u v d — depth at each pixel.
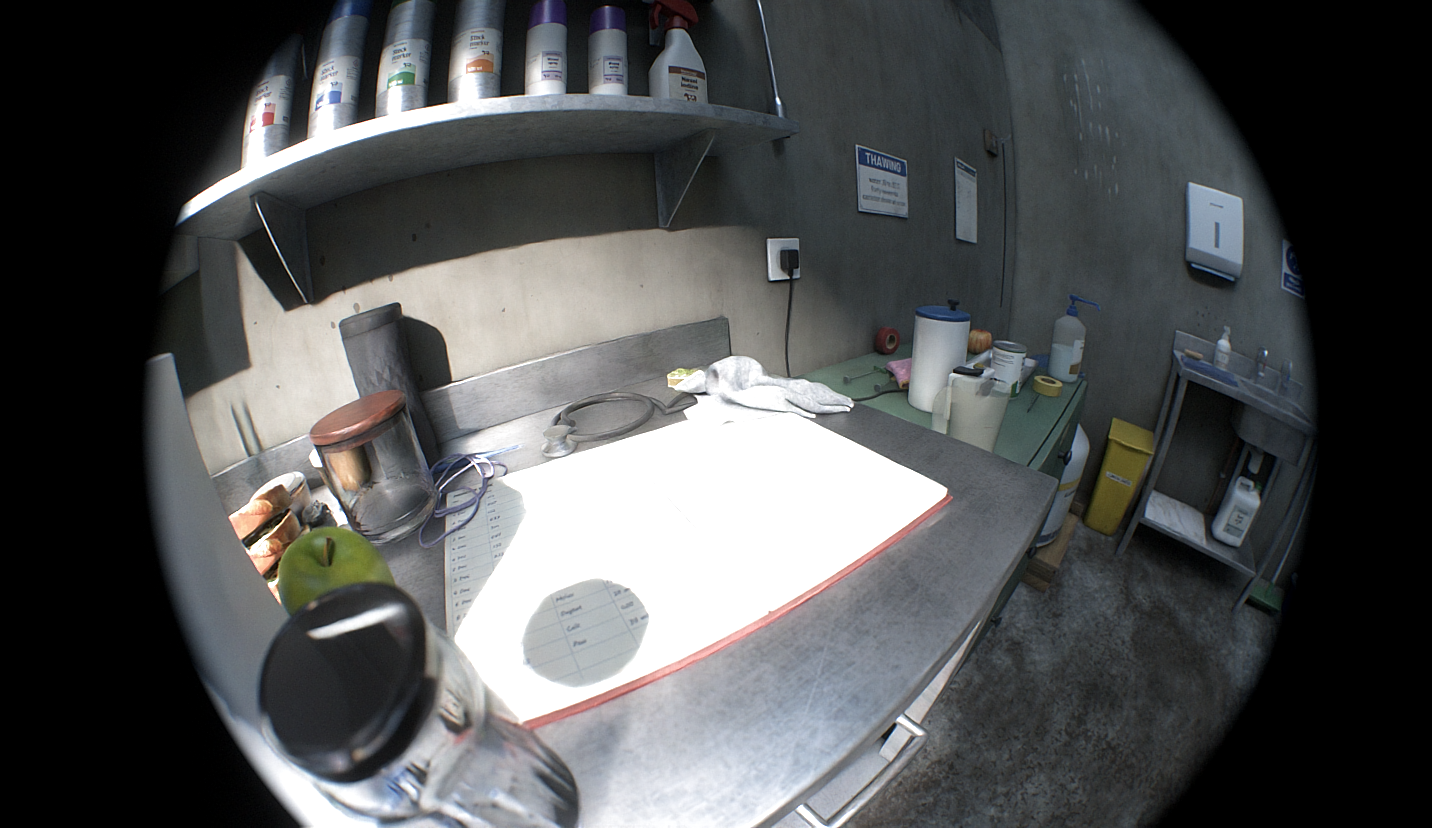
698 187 0.639
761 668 0.210
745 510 0.331
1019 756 0.659
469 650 0.198
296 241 0.279
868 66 0.756
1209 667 0.545
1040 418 0.654
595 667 0.198
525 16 0.353
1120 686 0.705
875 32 0.728
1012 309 1.753
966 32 0.963
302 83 0.190
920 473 0.384
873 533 0.292
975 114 1.119
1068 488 1.165
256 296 0.271
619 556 0.285
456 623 0.216
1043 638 0.986
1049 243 1.468
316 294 0.339
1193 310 0.944
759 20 0.541
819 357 0.954
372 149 0.236
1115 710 0.643
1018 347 0.726
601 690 0.189
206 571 0.054
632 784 0.144
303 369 0.352
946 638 0.211
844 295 0.943
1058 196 1.333
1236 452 0.847
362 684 0.060
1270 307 0.559
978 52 1.045
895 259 1.028
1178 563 1.024
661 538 0.303
